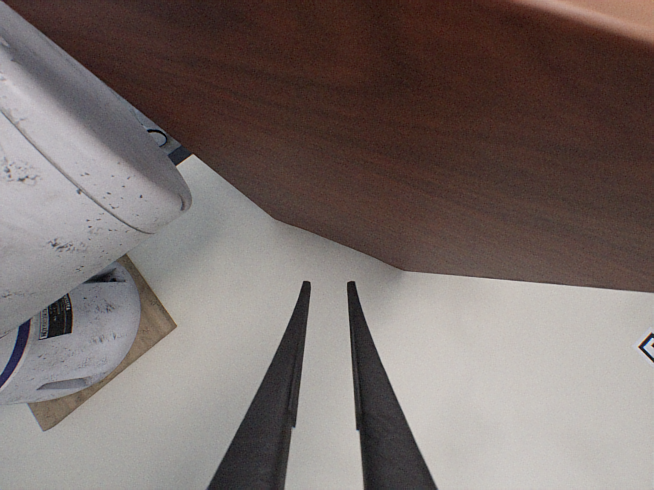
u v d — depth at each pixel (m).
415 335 0.337
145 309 0.330
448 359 0.331
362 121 0.065
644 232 0.063
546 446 0.311
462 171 0.069
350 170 0.097
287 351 0.096
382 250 0.254
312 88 0.060
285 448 0.072
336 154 0.089
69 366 0.260
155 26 0.061
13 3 0.077
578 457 0.309
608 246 0.076
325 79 0.056
